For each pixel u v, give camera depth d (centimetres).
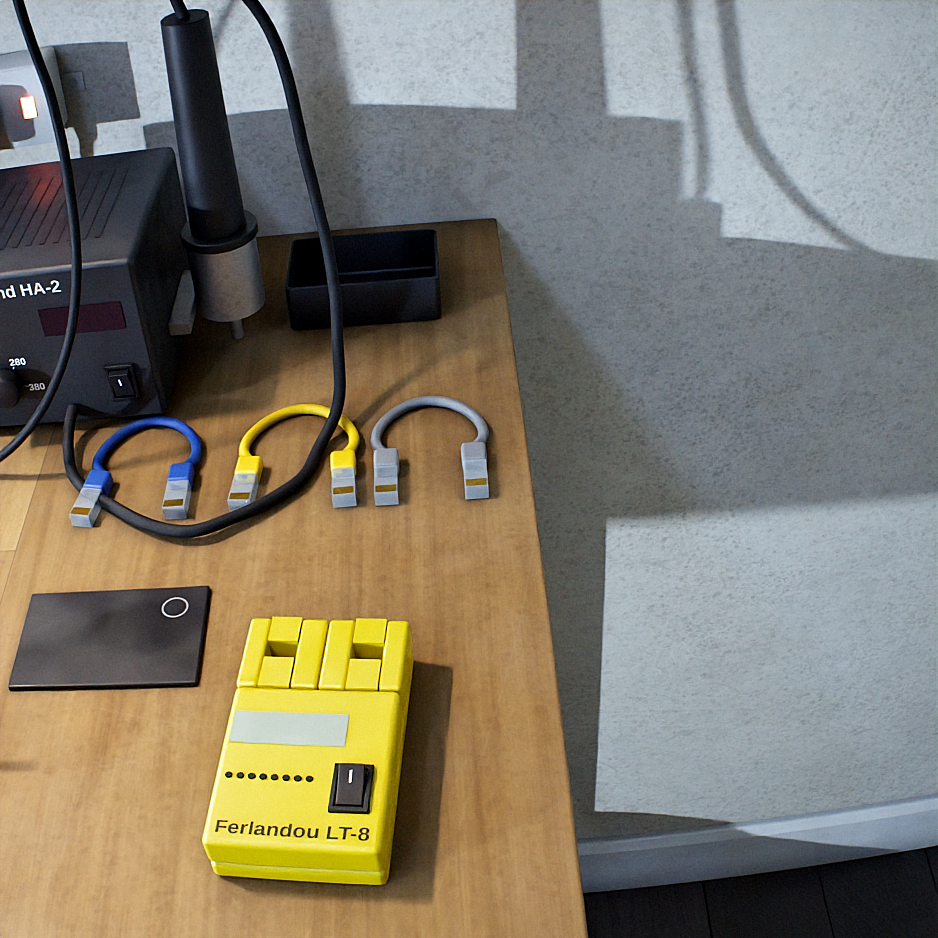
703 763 123.5
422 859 45.5
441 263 78.8
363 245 76.8
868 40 75.3
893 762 126.1
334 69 76.1
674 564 104.9
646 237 84.8
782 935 129.5
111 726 51.2
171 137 78.5
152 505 62.4
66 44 73.7
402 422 66.4
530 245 84.9
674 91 77.8
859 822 131.0
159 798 48.2
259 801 44.9
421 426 66.0
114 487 63.6
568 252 85.4
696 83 77.4
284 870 44.4
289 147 79.4
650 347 90.6
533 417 94.3
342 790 44.9
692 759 123.0
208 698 52.3
